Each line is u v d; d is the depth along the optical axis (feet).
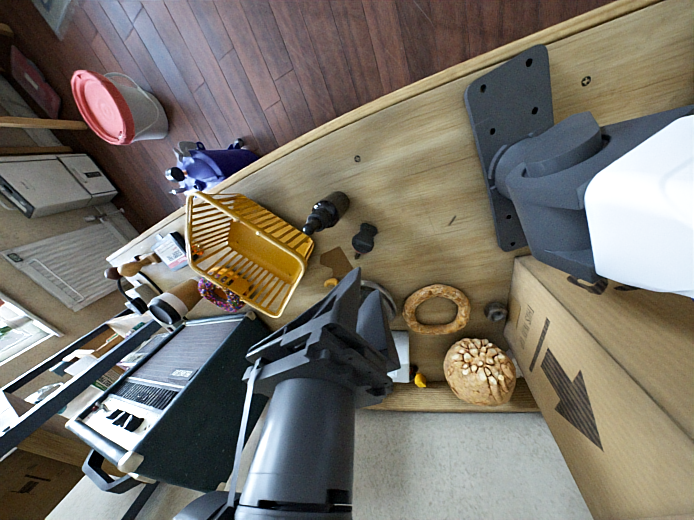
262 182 0.845
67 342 3.762
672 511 0.288
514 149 0.529
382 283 1.054
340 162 0.744
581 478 0.524
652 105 0.465
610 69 0.447
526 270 0.737
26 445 0.987
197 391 0.926
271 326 1.508
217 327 1.409
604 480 0.438
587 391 0.480
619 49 0.422
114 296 4.665
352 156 0.724
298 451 0.263
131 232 5.185
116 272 1.204
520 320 0.853
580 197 0.254
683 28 0.376
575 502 0.838
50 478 1.121
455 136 0.623
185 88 2.971
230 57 2.639
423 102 0.585
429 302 1.070
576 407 0.530
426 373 1.495
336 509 0.268
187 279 1.385
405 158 0.695
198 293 1.257
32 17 2.600
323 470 0.254
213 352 1.137
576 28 0.420
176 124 3.353
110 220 4.765
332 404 0.334
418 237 0.868
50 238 3.615
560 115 0.528
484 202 0.727
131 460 0.644
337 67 2.543
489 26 2.030
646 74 0.435
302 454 0.261
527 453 1.058
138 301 1.507
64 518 1.518
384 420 1.524
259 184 0.853
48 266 3.543
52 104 3.407
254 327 1.362
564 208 0.310
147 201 4.581
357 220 0.875
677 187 0.171
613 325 0.446
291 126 3.107
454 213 0.776
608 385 0.410
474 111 0.548
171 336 1.537
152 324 1.759
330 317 0.354
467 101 0.543
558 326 0.580
